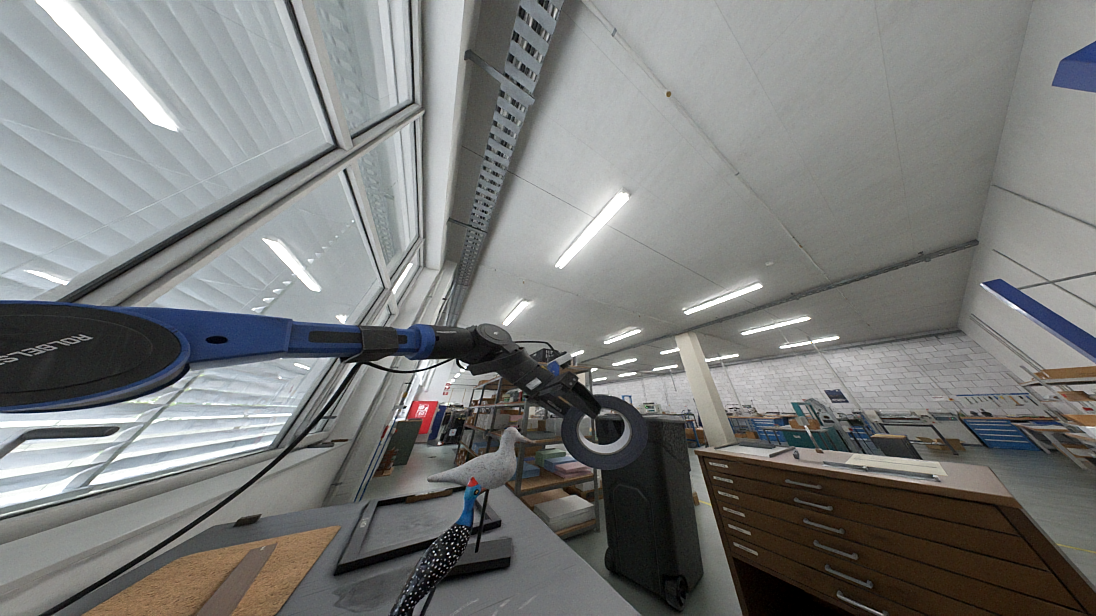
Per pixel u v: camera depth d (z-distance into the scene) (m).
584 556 1.506
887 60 1.422
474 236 2.683
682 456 1.635
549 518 1.708
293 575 0.389
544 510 1.836
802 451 1.115
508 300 4.515
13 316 0.088
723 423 4.982
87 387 0.095
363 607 0.327
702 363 5.862
